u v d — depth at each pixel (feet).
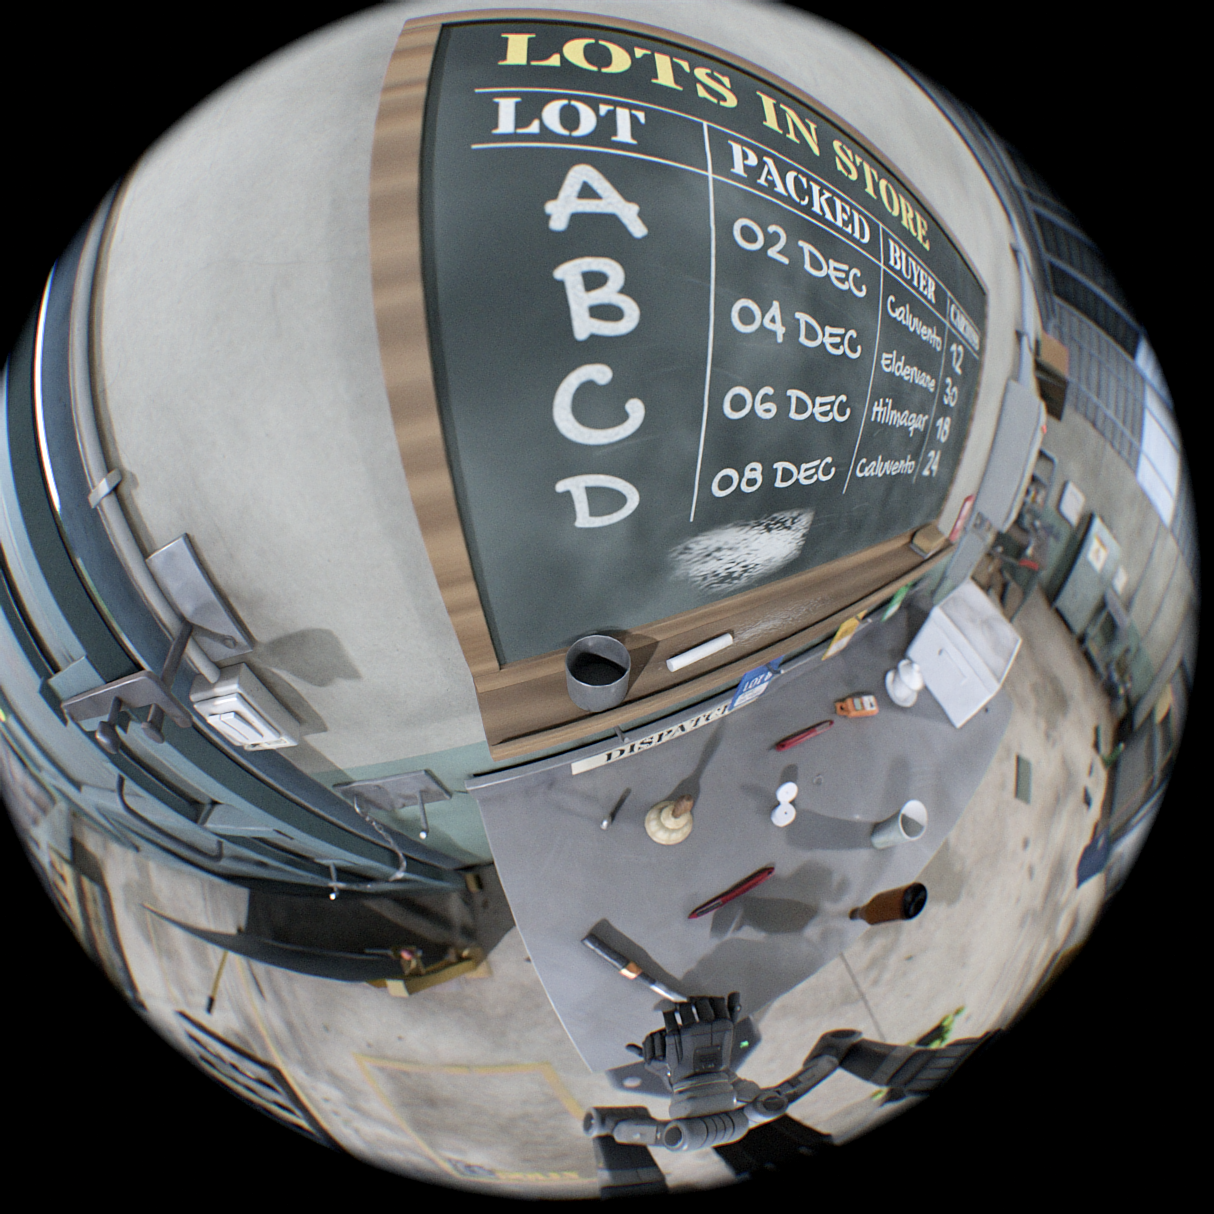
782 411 0.956
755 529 1.251
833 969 1.933
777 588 1.515
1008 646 1.635
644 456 0.920
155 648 0.675
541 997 2.307
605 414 0.812
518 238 0.487
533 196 0.424
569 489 0.911
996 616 1.909
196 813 0.979
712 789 1.928
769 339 0.784
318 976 0.974
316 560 0.836
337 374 0.589
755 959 1.062
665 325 0.702
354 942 2.482
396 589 0.993
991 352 1.154
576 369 0.720
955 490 2.122
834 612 1.493
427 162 0.293
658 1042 0.586
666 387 0.810
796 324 0.765
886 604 2.803
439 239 0.438
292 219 0.281
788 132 0.266
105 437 0.251
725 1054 0.372
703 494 1.066
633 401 0.811
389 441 0.739
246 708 0.857
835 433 1.085
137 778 0.598
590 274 0.581
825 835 1.564
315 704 1.146
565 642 1.272
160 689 0.434
